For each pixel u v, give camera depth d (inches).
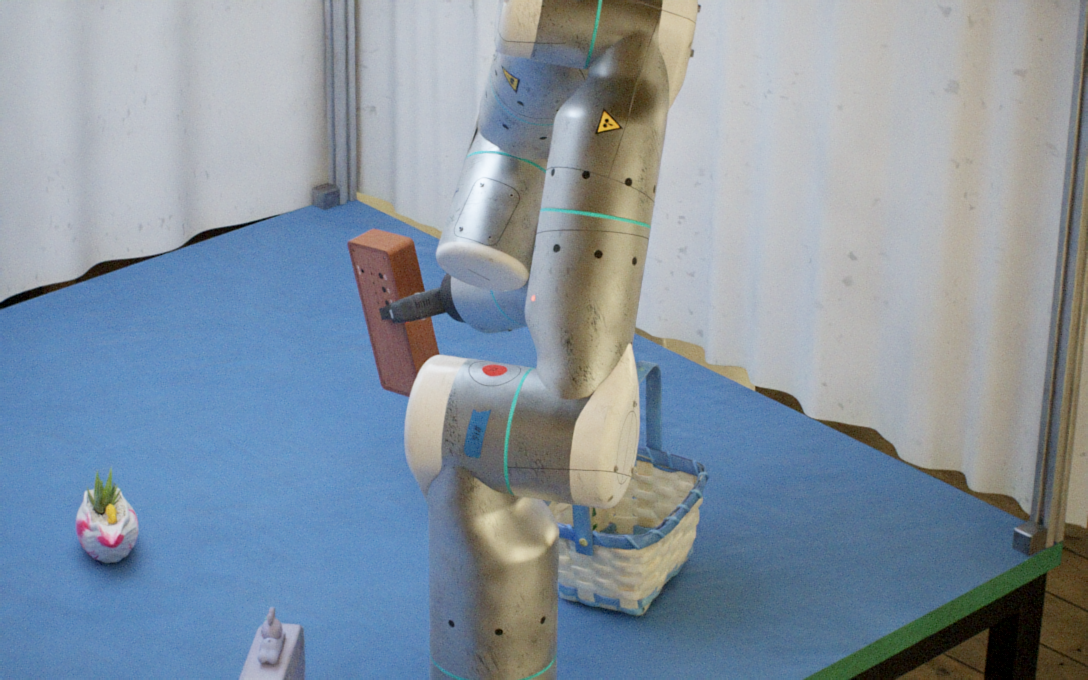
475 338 147.81
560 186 105.88
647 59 106.48
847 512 132.35
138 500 132.53
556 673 112.07
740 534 130.48
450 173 157.65
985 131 128.19
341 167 161.52
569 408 104.83
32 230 151.19
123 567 127.20
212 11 154.25
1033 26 123.75
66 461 135.72
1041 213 127.17
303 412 140.42
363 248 130.75
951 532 130.81
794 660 121.17
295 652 116.36
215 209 159.15
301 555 128.37
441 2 153.45
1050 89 124.58
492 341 147.53
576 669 120.40
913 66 130.10
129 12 150.49
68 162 150.69
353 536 129.92
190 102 155.11
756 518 131.78
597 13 106.27
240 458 136.23
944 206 130.33
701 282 145.78
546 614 109.62
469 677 109.83
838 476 135.36
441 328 148.79
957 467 135.90
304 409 140.70
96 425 138.95
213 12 154.31
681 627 123.41
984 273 130.72
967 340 132.90
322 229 159.58
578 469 104.59
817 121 135.55
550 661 110.91
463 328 148.82
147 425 139.02
